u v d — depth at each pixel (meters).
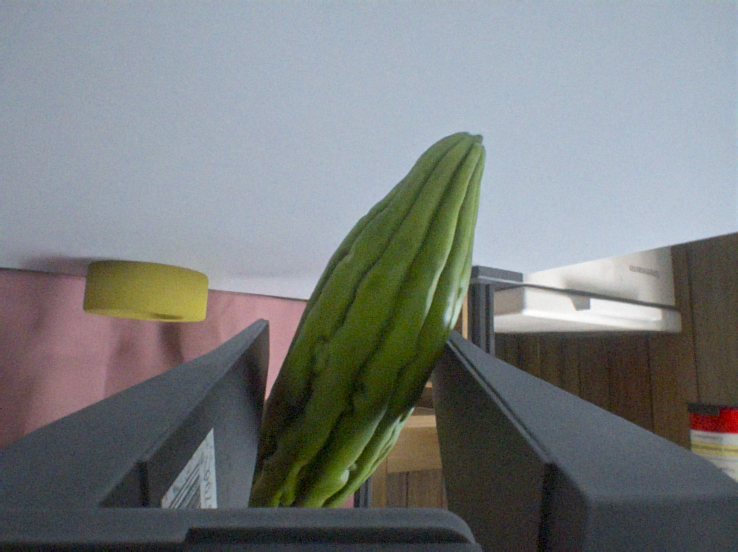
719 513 0.054
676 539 0.055
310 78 0.170
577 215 0.304
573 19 0.138
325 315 0.101
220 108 0.192
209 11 0.140
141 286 0.487
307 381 0.108
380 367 0.099
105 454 0.060
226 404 0.091
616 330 1.158
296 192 0.282
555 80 0.166
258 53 0.158
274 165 0.245
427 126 0.201
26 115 0.204
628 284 1.092
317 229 0.356
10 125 0.213
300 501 0.128
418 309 0.094
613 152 0.218
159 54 0.160
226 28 0.146
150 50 0.158
